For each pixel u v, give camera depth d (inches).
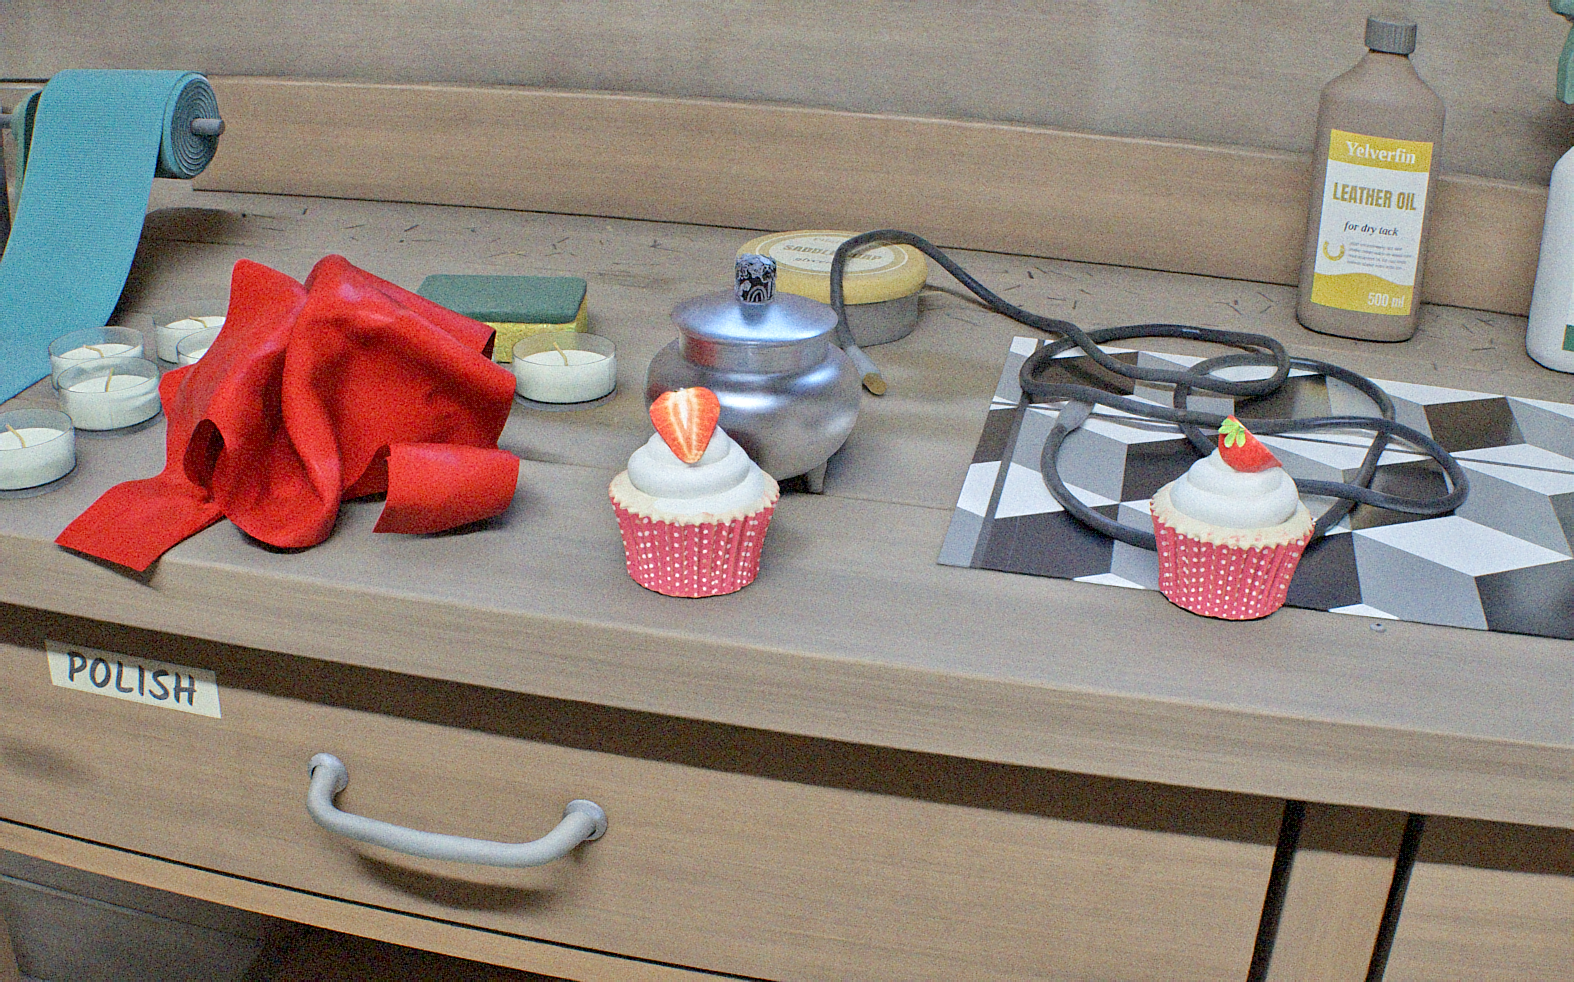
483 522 30.83
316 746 31.76
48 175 40.71
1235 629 28.01
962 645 27.32
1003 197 46.61
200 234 47.44
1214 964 29.33
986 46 45.96
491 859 29.68
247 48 50.59
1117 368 38.08
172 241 46.79
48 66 52.29
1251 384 37.53
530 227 48.35
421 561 29.35
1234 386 37.28
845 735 27.46
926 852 29.67
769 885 30.67
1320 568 30.01
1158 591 29.19
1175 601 28.61
